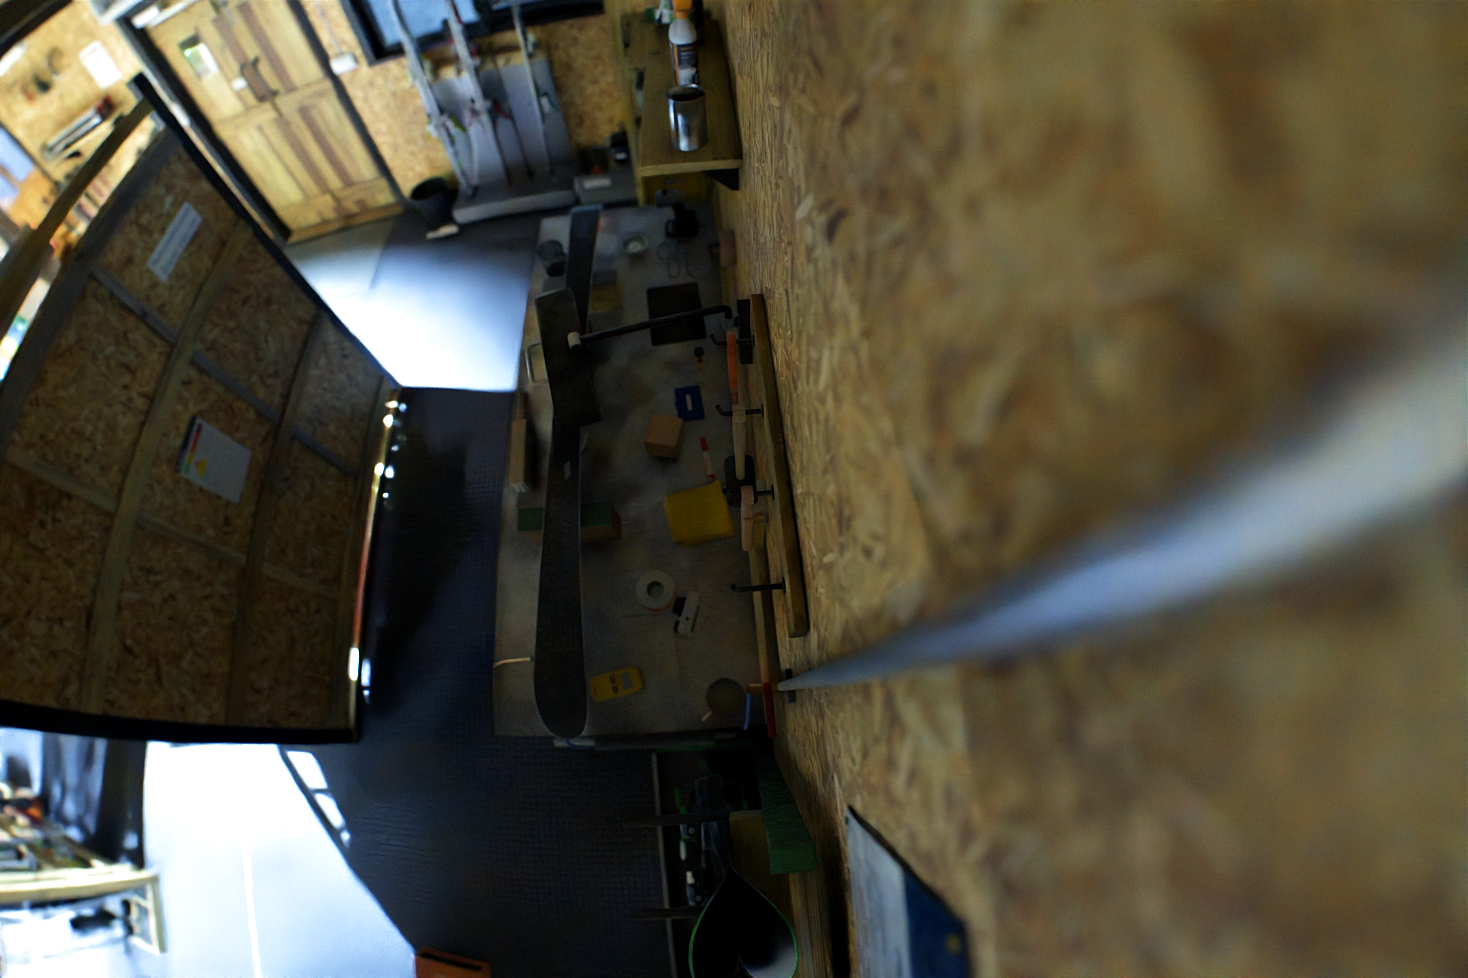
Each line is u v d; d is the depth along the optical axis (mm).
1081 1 80
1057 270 114
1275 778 56
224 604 1344
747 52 682
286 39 2026
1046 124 105
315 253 3166
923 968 209
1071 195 103
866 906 347
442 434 2533
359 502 2193
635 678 1206
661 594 1268
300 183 2948
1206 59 57
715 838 743
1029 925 127
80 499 842
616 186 3109
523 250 3058
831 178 318
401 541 2298
